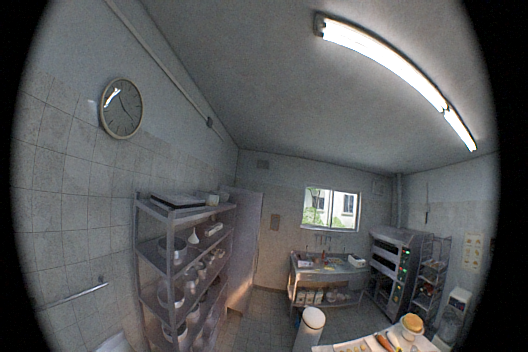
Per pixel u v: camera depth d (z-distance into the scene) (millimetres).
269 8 481
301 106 1245
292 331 1522
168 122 871
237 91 1220
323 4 380
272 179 2898
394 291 1149
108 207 406
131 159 567
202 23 571
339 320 1559
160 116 774
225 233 1431
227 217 1984
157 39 557
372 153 1646
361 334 1094
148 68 565
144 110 617
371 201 2437
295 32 579
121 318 348
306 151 2435
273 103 1313
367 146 1516
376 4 235
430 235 905
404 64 330
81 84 176
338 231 2512
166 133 868
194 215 749
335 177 2680
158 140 791
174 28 564
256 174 2964
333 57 637
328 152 2198
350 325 1365
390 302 1147
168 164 933
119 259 446
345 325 1405
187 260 711
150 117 680
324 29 473
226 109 1570
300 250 2610
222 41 706
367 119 1026
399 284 1089
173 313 481
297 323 1607
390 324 939
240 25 595
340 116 1177
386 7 211
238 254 1887
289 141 2176
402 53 321
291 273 2569
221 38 684
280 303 2207
